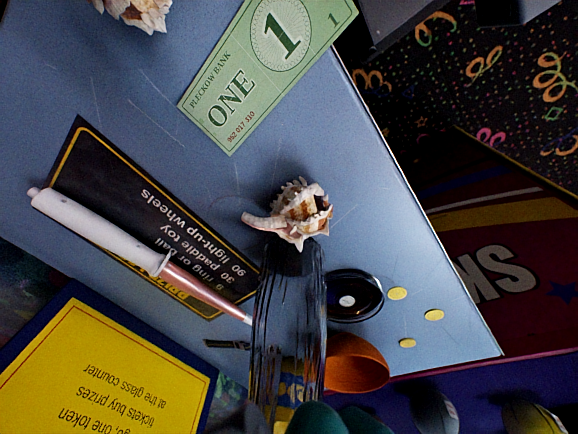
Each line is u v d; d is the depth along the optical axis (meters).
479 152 0.829
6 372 0.305
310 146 0.239
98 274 0.388
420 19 0.708
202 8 0.188
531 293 0.503
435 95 0.988
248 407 0.062
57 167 0.282
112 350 0.395
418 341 0.397
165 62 0.211
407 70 0.951
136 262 0.316
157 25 0.186
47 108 0.245
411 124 1.057
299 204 0.223
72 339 0.363
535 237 0.563
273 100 0.218
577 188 1.141
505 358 0.466
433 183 0.871
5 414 0.292
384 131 1.085
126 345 0.413
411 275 0.318
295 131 0.232
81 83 0.228
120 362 0.396
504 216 0.636
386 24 0.682
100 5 0.162
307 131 0.231
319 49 0.193
